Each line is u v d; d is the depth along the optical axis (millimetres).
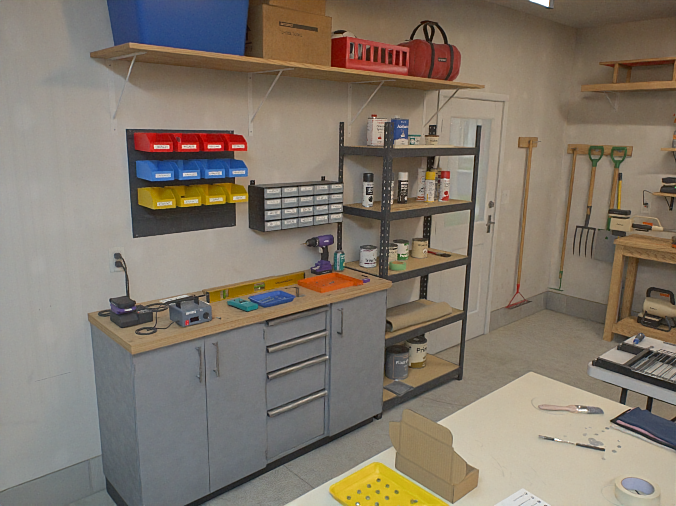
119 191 2485
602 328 5089
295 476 2834
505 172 4636
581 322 5240
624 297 4954
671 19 4453
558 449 1744
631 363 2401
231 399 2532
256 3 2489
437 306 3715
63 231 2355
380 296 3109
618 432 1851
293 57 2578
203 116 2695
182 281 2780
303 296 2797
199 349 2322
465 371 4117
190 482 2461
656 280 4807
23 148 2197
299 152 3132
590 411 1963
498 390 2135
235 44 2343
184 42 2193
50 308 2376
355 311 2991
